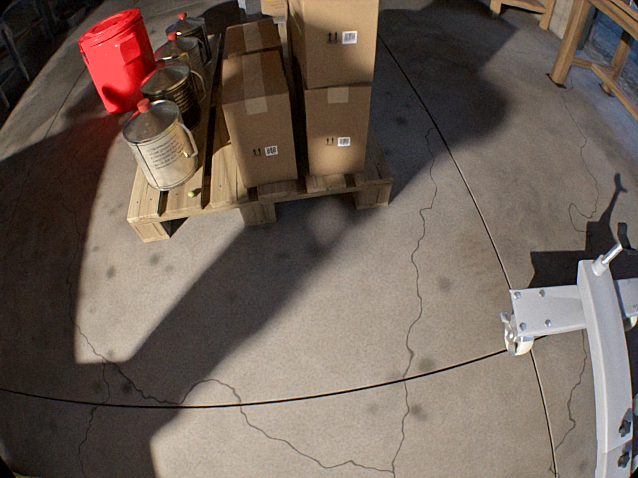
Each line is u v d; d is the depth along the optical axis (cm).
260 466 73.2
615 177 122.8
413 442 75.8
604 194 116.9
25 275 101.0
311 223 110.6
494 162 124.3
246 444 76.3
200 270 102.6
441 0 223.0
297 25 70.9
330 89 77.1
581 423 71.3
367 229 109.1
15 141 150.1
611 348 64.6
